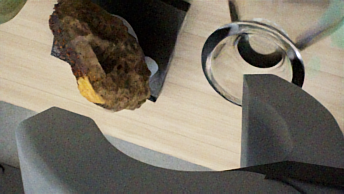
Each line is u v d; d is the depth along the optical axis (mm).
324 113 242
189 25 437
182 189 206
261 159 264
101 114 509
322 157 218
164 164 1821
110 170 215
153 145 510
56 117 255
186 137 494
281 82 273
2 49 503
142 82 426
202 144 493
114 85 404
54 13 396
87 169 216
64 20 394
